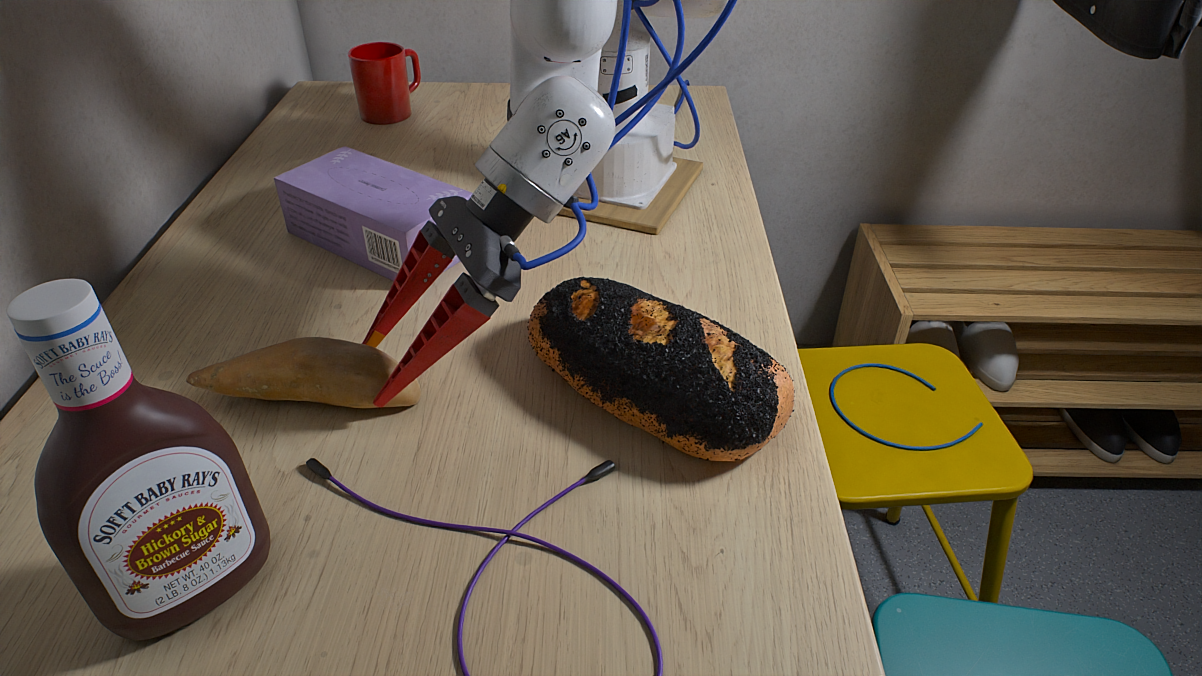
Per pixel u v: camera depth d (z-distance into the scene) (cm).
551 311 71.5
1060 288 139.0
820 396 113.7
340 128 116.4
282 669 50.5
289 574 56.2
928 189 154.3
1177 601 139.9
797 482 63.2
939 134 147.4
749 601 54.7
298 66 137.1
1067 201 155.0
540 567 56.8
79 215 81.2
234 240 91.6
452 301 64.7
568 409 69.7
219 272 86.4
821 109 145.1
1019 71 140.0
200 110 104.8
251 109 119.7
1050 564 146.2
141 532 47.0
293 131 115.5
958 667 81.2
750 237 92.7
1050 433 163.2
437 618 53.5
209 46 106.7
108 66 85.3
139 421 45.2
